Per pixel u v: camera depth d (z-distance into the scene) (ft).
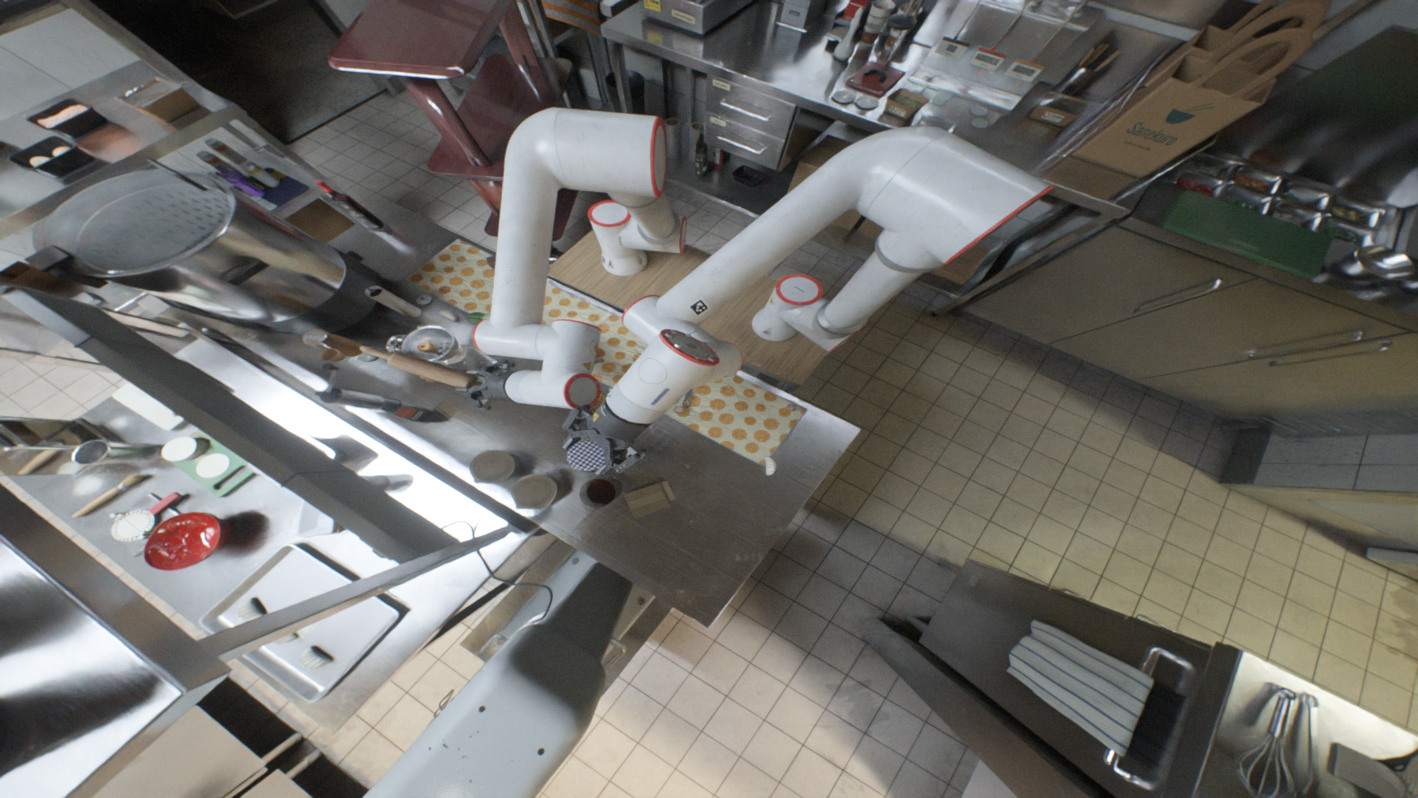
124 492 2.805
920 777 4.395
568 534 2.645
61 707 0.816
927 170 1.154
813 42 4.504
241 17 8.851
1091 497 5.514
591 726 4.529
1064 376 6.177
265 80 8.498
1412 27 2.995
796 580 5.097
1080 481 5.592
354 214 3.338
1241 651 2.391
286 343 3.134
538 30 5.866
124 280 2.052
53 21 5.039
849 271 6.854
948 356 6.282
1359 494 4.473
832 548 5.241
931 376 6.159
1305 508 5.191
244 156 5.338
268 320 2.674
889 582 5.100
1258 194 3.908
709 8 4.273
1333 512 4.995
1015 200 1.081
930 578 5.122
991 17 3.696
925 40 4.450
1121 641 2.927
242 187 4.871
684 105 6.991
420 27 3.281
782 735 4.517
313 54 8.830
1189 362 4.862
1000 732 2.935
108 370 4.777
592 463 1.612
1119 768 2.410
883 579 5.112
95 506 2.736
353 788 4.311
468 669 4.714
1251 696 2.306
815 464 2.832
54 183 3.626
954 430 5.842
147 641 0.883
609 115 1.432
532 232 1.593
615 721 4.548
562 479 2.775
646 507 2.437
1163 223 3.674
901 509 5.430
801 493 2.758
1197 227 3.600
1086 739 2.687
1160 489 5.563
